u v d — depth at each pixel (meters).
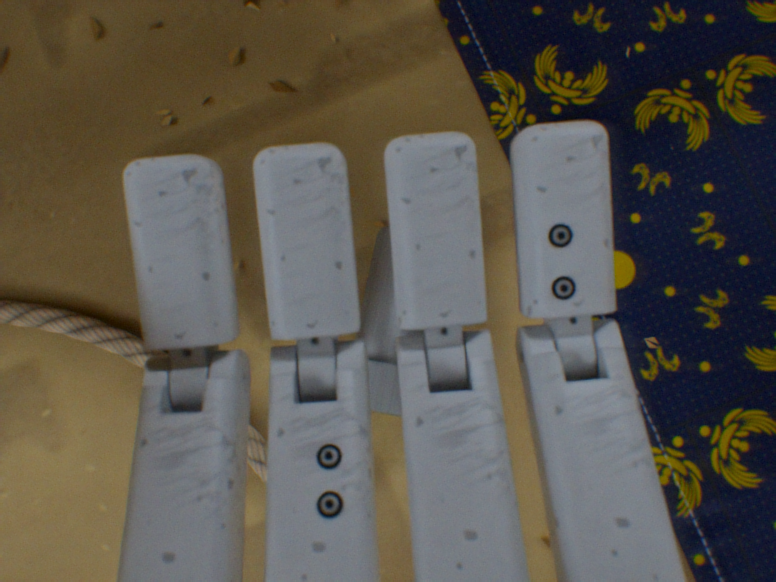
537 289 0.090
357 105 0.186
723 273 0.173
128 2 0.195
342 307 0.090
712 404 0.169
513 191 0.095
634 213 0.176
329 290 0.090
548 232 0.089
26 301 0.186
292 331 0.090
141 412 0.089
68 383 0.182
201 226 0.089
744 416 0.168
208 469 0.084
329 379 0.092
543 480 0.088
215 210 0.091
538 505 0.170
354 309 0.092
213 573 0.078
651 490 0.080
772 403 0.168
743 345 0.170
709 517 0.166
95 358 0.183
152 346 0.091
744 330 0.171
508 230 0.179
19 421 0.182
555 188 0.088
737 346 0.170
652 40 0.182
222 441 0.087
